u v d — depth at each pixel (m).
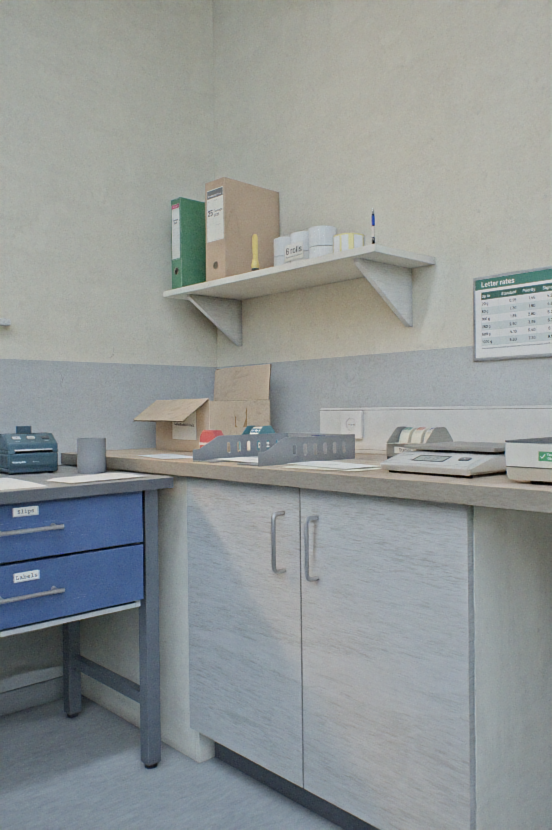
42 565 1.674
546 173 1.821
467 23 1.981
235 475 1.712
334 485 1.478
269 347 2.592
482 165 1.953
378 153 2.215
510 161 1.893
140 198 2.585
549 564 1.488
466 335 1.997
